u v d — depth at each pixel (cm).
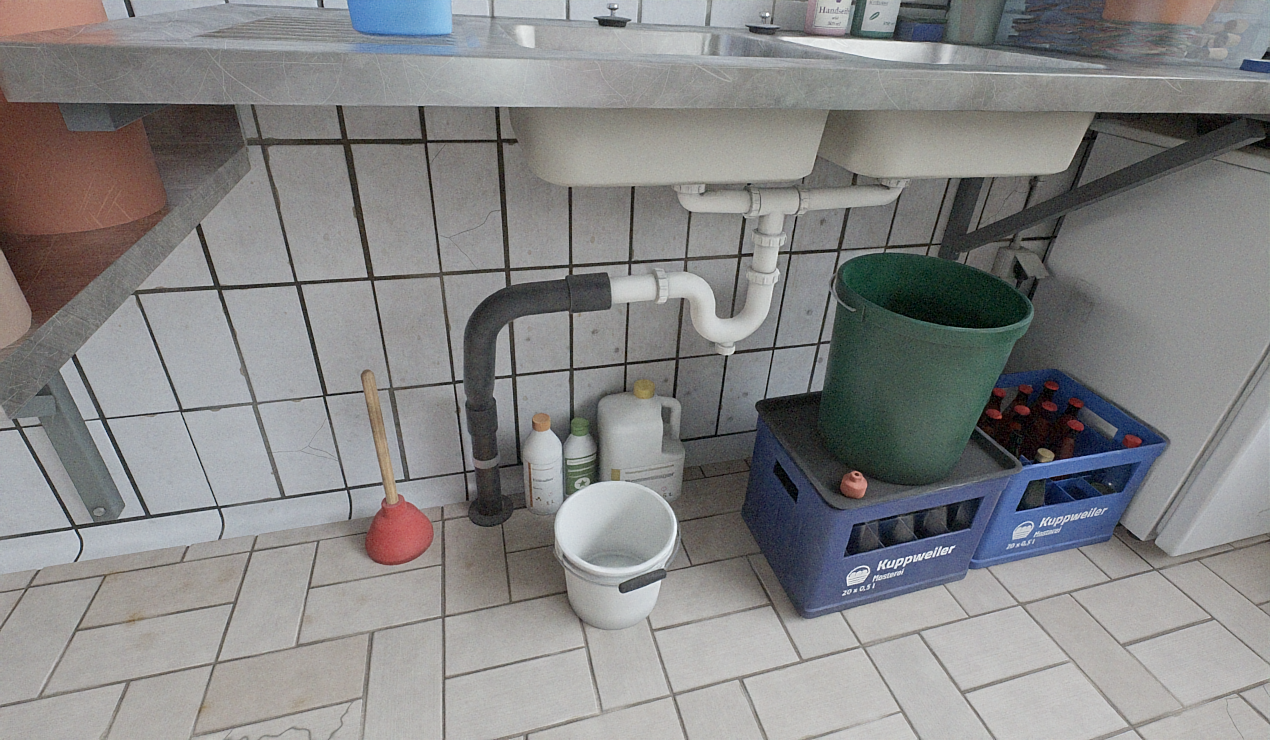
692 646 115.0
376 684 105.6
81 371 110.3
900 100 62.5
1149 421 136.3
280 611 116.5
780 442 121.7
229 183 90.5
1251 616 127.9
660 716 103.7
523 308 95.7
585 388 142.6
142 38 50.1
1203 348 124.9
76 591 117.7
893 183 104.0
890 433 107.3
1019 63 97.6
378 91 49.3
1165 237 129.8
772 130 71.7
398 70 49.0
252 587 120.6
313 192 106.5
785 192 100.1
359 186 108.0
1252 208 115.0
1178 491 133.0
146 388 114.8
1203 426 126.2
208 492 128.7
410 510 129.0
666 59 59.1
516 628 116.2
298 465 131.5
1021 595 129.2
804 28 109.6
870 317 100.2
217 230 105.2
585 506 123.7
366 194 109.0
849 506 104.3
